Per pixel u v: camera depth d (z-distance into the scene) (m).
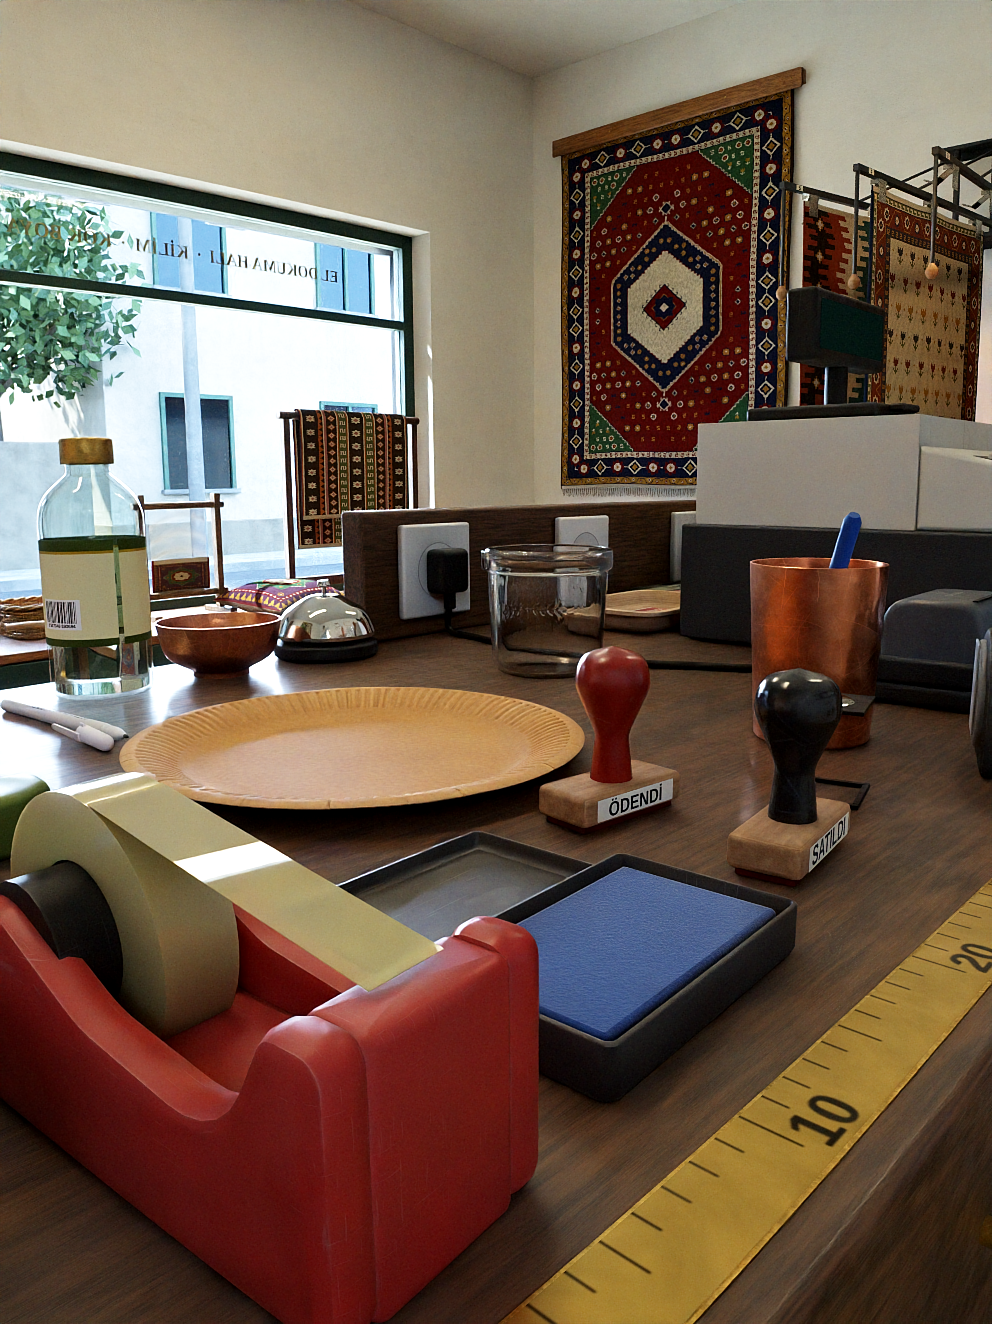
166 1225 0.175
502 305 4.684
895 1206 0.190
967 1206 0.273
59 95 3.100
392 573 0.866
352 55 3.898
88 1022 0.187
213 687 0.677
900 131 3.520
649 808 0.412
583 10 3.952
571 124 4.536
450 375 4.495
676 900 0.293
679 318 4.249
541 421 4.909
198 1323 0.158
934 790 0.437
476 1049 0.169
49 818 0.219
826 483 0.758
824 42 3.663
